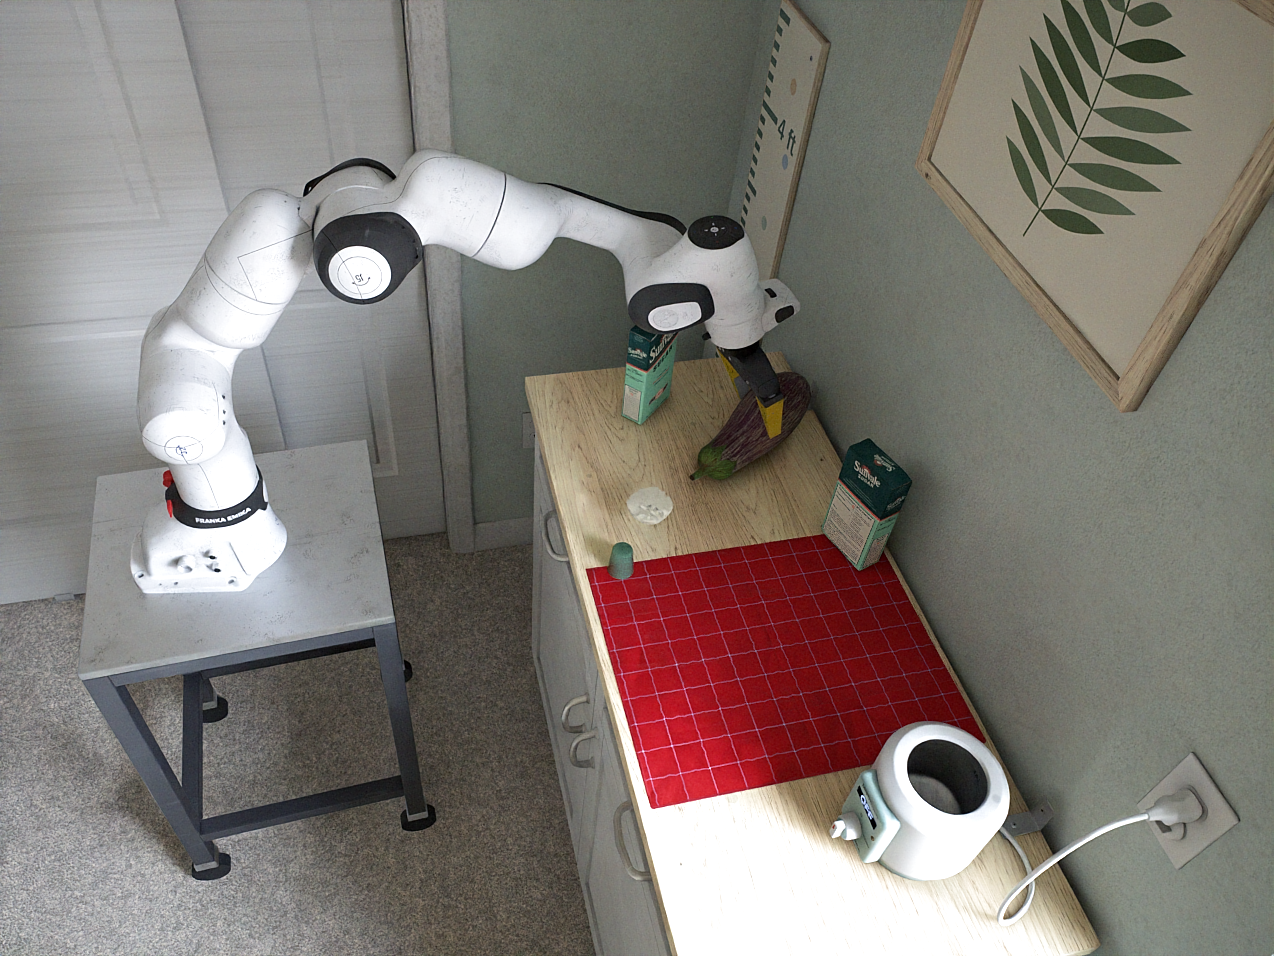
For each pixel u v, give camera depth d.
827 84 1.471
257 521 1.440
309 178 1.741
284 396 2.081
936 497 1.314
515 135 1.718
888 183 1.334
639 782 1.149
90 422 1.960
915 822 1.004
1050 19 0.970
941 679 1.281
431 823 1.987
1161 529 0.927
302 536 1.534
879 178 1.356
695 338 2.173
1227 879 0.901
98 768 2.032
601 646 1.274
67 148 1.564
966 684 1.298
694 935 1.036
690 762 1.171
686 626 1.306
